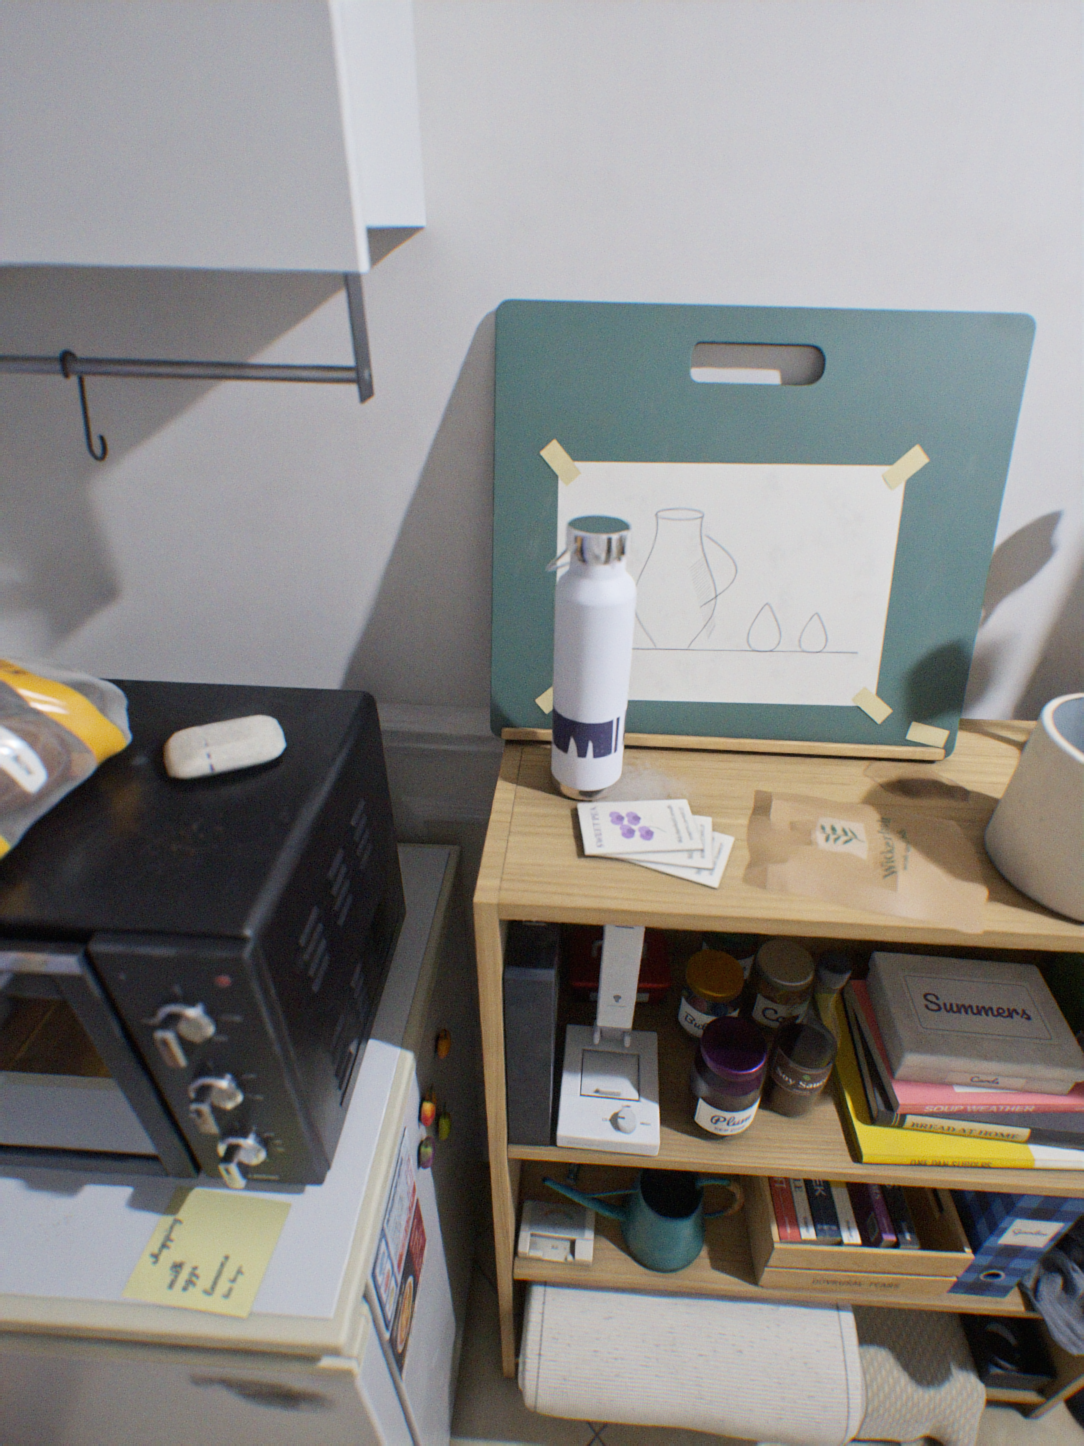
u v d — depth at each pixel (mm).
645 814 620
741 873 577
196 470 715
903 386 616
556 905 546
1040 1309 904
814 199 568
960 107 533
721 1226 992
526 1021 640
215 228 434
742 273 598
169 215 431
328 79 393
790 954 850
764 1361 930
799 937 957
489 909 551
